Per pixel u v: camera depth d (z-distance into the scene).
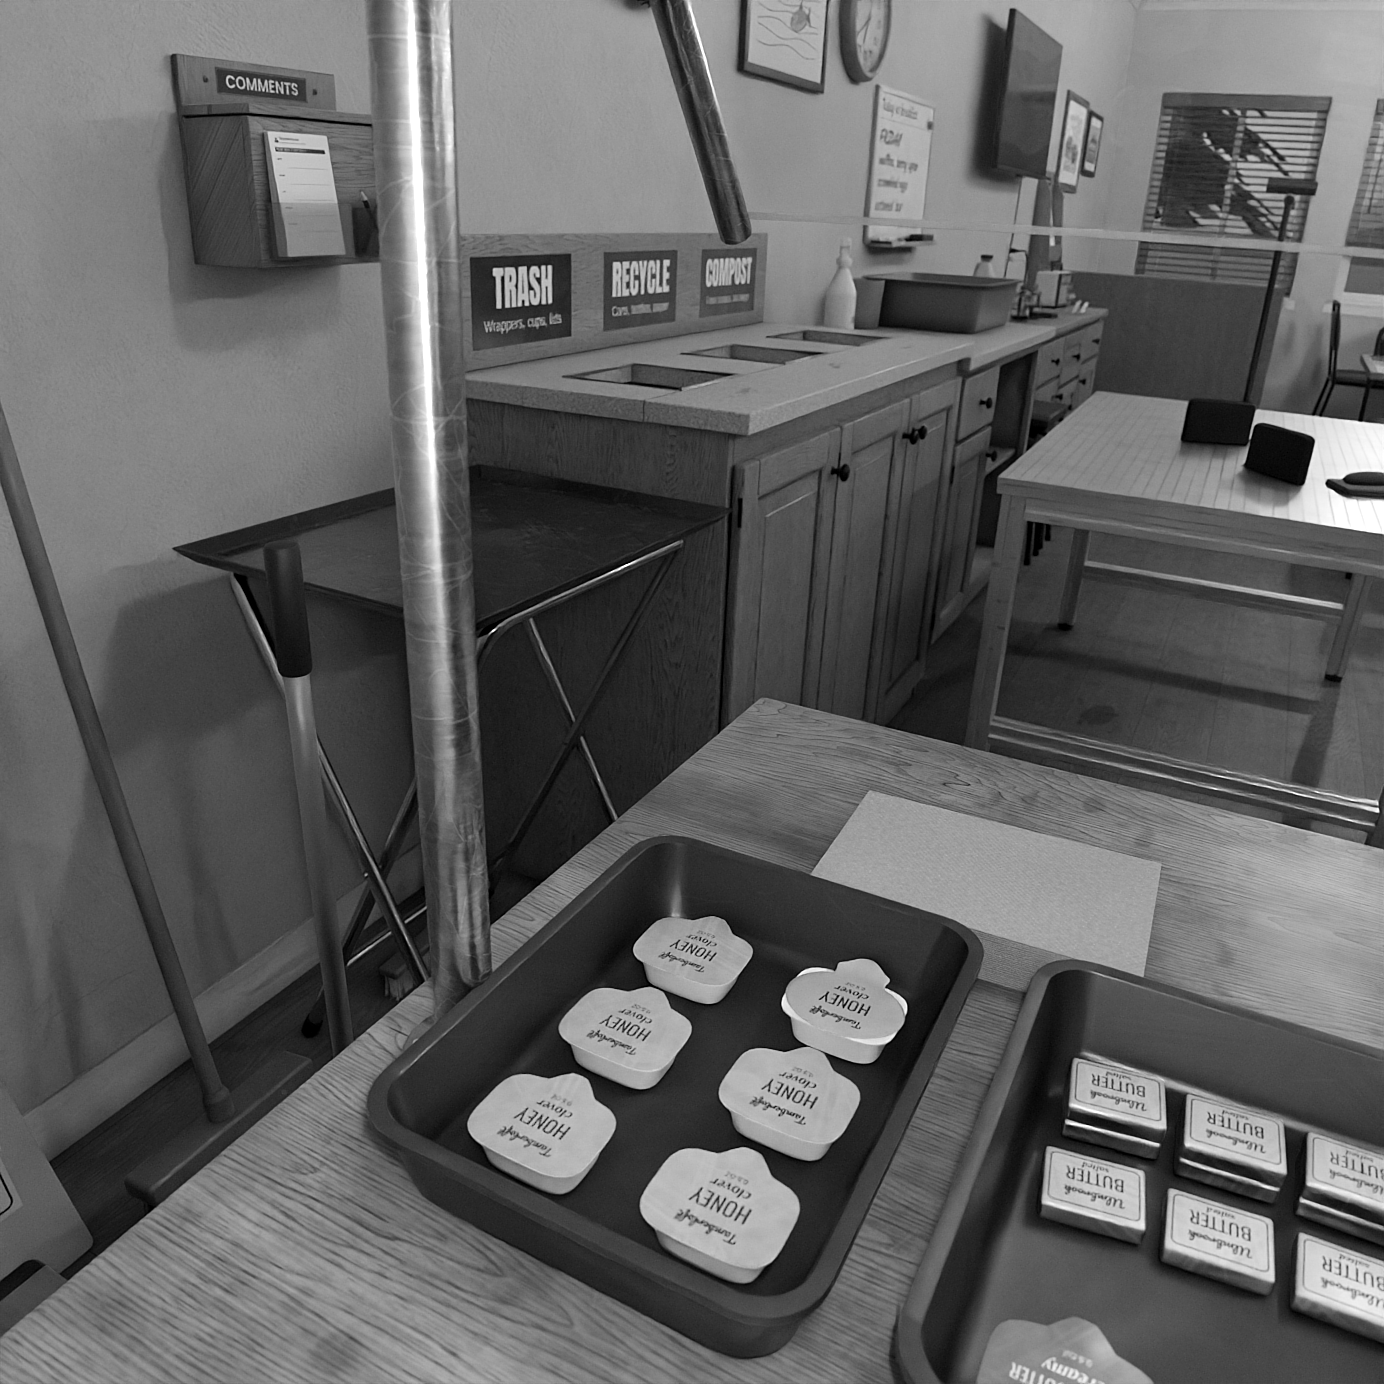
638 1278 0.343
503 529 1.493
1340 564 1.882
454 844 0.414
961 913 0.534
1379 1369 0.343
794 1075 0.439
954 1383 0.338
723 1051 0.475
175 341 1.348
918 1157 0.428
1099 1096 0.431
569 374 1.815
